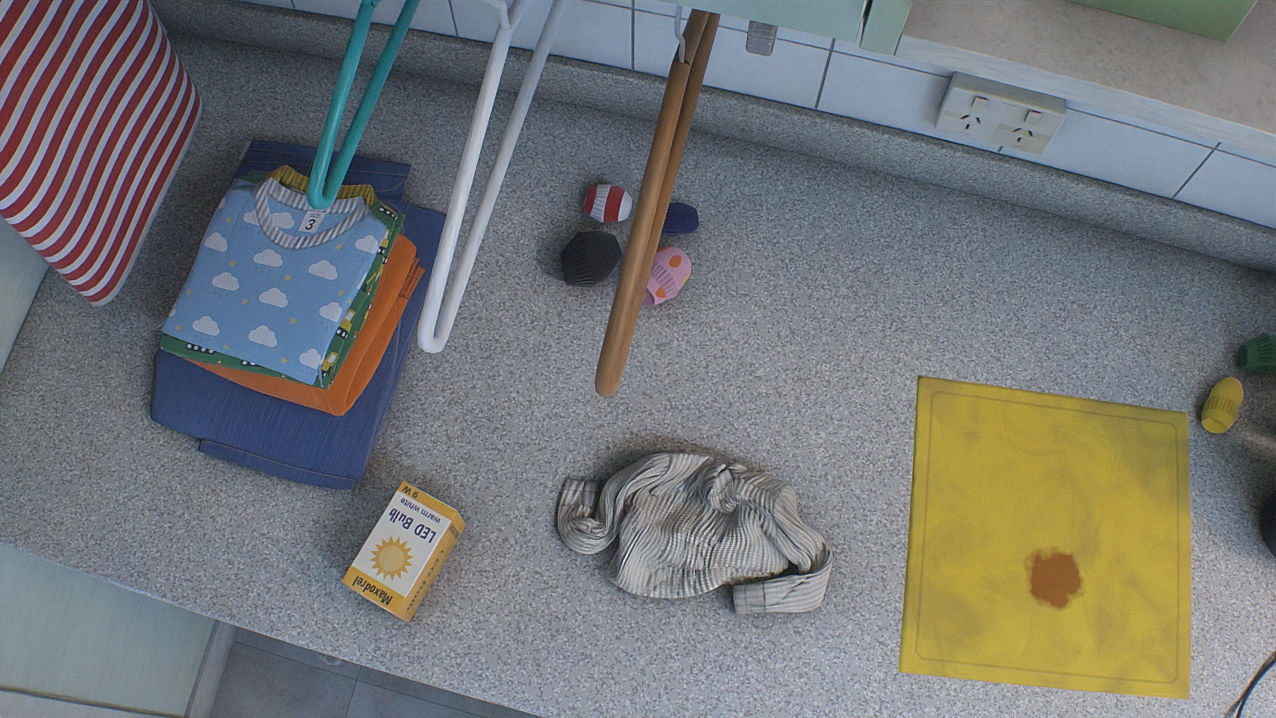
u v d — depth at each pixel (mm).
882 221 1139
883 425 1055
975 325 1094
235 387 1045
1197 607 984
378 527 959
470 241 739
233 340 969
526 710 959
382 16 1137
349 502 1029
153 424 1058
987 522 1014
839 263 1120
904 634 976
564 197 1150
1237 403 1030
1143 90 490
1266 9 511
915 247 1127
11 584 1174
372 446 1046
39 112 859
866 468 1039
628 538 979
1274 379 1071
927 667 964
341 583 1000
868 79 1035
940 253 1125
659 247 1092
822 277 1114
